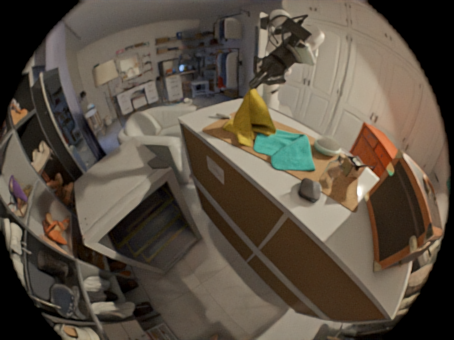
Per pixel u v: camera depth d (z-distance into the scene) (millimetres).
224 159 412
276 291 679
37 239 144
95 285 416
